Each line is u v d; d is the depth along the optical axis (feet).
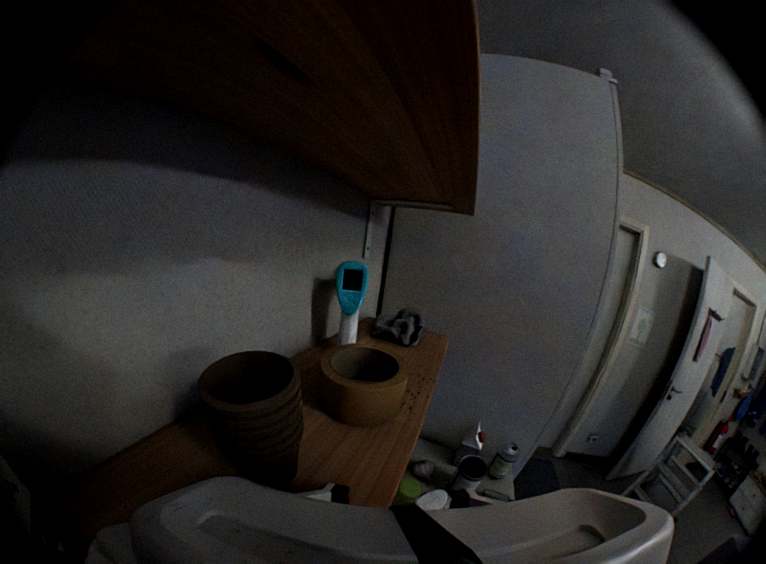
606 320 3.877
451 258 1.636
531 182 1.254
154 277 0.375
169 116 0.244
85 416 0.193
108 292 0.260
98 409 0.233
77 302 0.185
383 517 0.230
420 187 0.978
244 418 0.280
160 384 0.424
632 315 3.356
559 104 0.941
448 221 1.572
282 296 0.880
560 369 1.483
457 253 1.609
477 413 1.853
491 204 1.417
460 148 0.518
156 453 0.336
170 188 0.342
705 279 1.694
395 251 1.788
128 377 0.327
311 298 1.076
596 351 4.122
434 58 0.207
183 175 0.361
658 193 2.319
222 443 0.294
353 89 0.313
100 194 0.179
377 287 1.879
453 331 1.769
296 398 0.362
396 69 0.246
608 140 0.867
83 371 0.203
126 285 0.304
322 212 0.971
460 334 1.752
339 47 0.193
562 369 1.476
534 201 1.286
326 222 1.023
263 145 0.552
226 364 0.380
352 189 1.141
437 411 2.003
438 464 1.765
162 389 0.430
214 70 0.180
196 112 0.291
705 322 1.875
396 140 0.539
